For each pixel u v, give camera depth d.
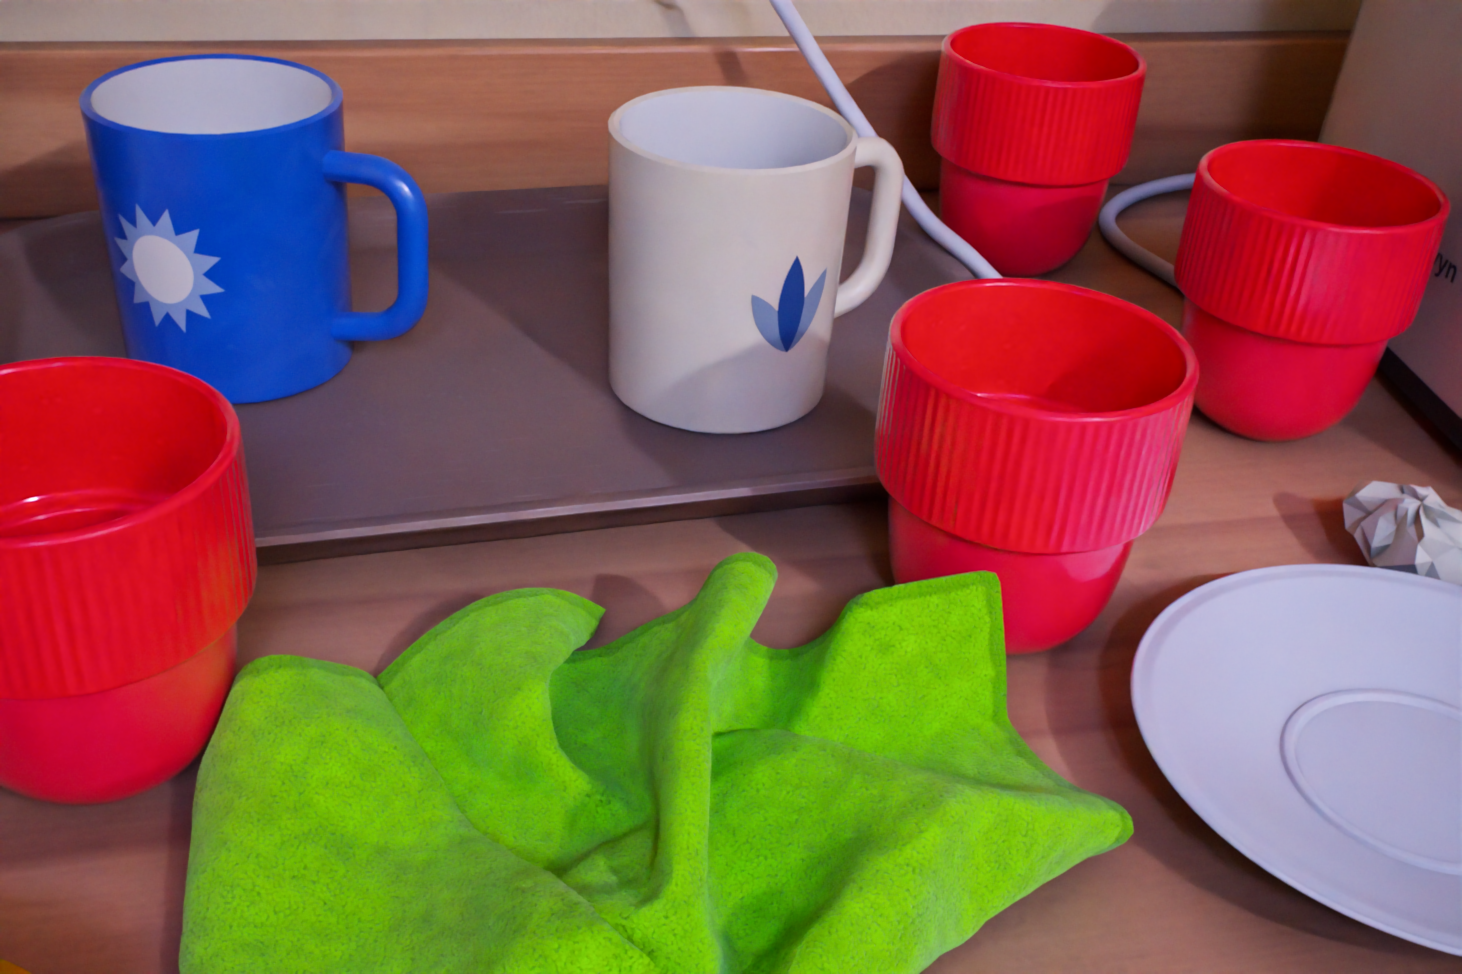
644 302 0.522
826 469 0.528
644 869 0.358
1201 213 0.535
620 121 0.522
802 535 0.501
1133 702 0.410
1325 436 0.575
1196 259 0.540
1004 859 0.362
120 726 0.358
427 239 0.521
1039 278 0.674
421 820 0.375
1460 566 0.474
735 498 0.481
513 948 0.314
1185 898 0.381
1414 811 0.403
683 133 0.555
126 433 0.393
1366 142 0.616
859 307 0.632
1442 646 0.451
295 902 0.345
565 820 0.386
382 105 0.666
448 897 0.346
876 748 0.416
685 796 0.350
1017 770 0.409
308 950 0.339
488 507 0.463
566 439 0.534
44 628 0.331
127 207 0.501
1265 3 0.751
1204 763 0.399
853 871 0.344
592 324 0.605
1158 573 0.495
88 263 0.612
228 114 0.556
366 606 0.456
